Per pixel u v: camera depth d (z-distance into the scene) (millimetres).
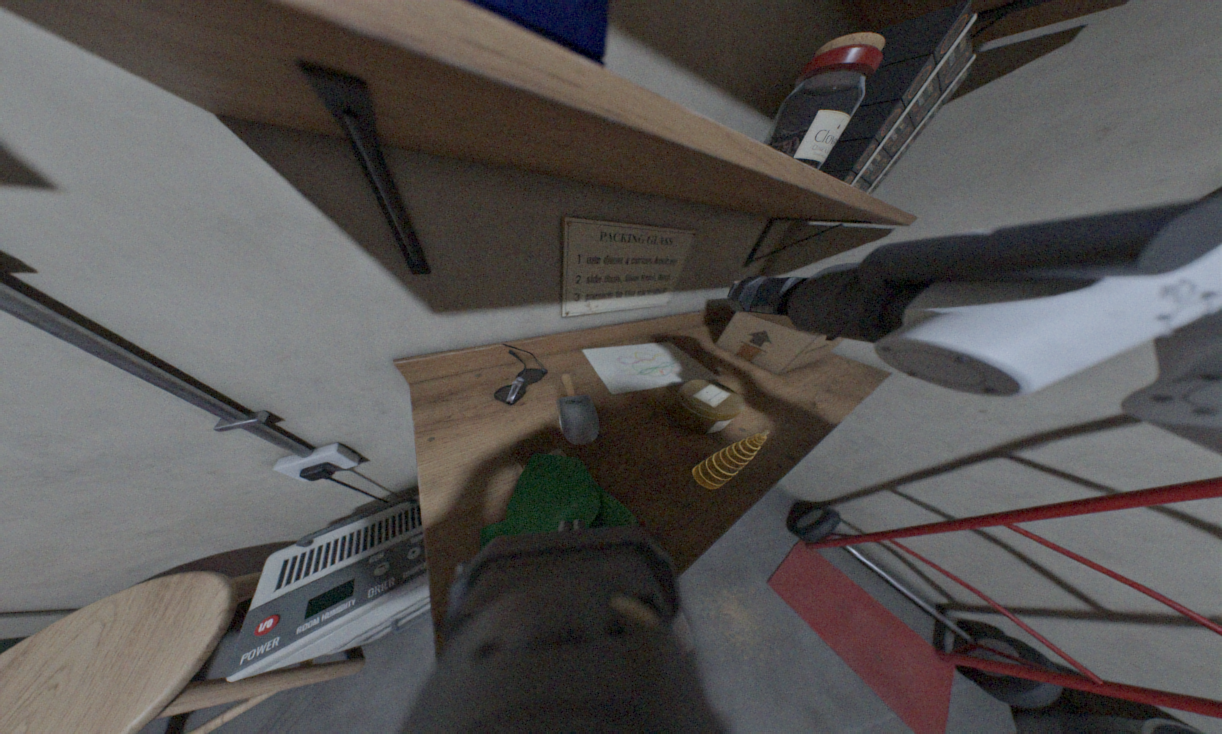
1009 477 590
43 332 233
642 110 144
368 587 435
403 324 390
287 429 414
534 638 60
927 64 312
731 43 347
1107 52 375
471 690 51
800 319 235
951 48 314
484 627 70
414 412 390
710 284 755
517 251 399
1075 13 361
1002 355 115
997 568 659
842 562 874
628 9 276
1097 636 570
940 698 621
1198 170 357
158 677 352
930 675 653
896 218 478
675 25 304
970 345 121
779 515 1004
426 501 274
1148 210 87
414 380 449
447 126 175
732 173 231
